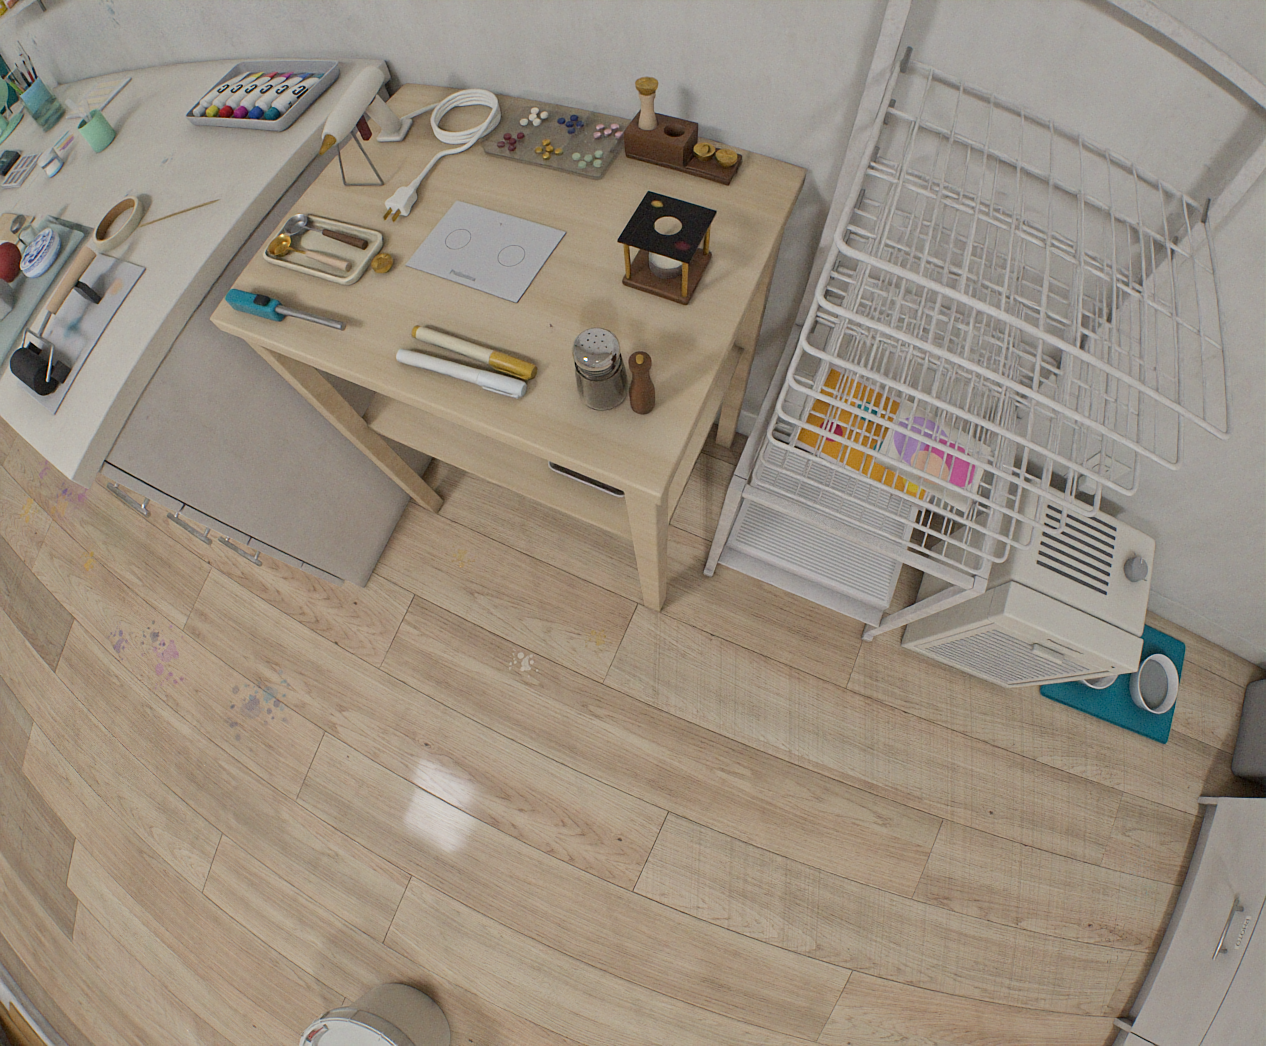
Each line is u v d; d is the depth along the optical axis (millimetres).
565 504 922
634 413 566
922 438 534
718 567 1296
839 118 587
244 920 1066
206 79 750
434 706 1219
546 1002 1029
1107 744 1143
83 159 724
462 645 1257
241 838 1126
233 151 668
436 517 1344
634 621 1266
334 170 689
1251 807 873
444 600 1287
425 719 1211
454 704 1220
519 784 1170
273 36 710
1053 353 747
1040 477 1019
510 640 1259
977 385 691
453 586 1296
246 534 888
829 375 832
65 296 549
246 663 1248
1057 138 478
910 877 1087
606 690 1225
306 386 793
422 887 1104
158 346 590
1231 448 687
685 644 1249
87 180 698
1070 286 634
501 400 574
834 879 1096
